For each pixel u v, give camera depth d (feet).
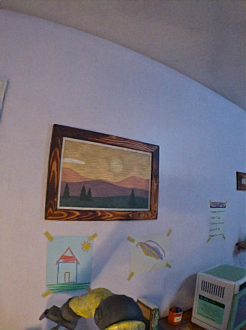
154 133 3.910
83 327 2.744
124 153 3.477
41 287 2.546
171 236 3.861
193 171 4.376
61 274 2.720
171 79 4.377
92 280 2.950
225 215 4.885
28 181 2.669
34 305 2.444
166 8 2.735
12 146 2.602
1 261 2.333
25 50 2.786
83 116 3.197
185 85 4.611
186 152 4.322
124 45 3.746
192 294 4.042
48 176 2.760
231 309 2.988
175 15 2.862
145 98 3.901
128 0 2.631
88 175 3.105
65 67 3.115
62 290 2.686
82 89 3.235
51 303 2.573
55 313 2.027
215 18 2.781
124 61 3.751
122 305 1.153
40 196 2.731
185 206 4.137
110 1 2.661
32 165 2.721
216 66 4.129
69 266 2.799
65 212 2.823
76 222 2.951
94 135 3.190
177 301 3.795
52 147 2.832
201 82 4.884
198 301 3.652
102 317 1.108
